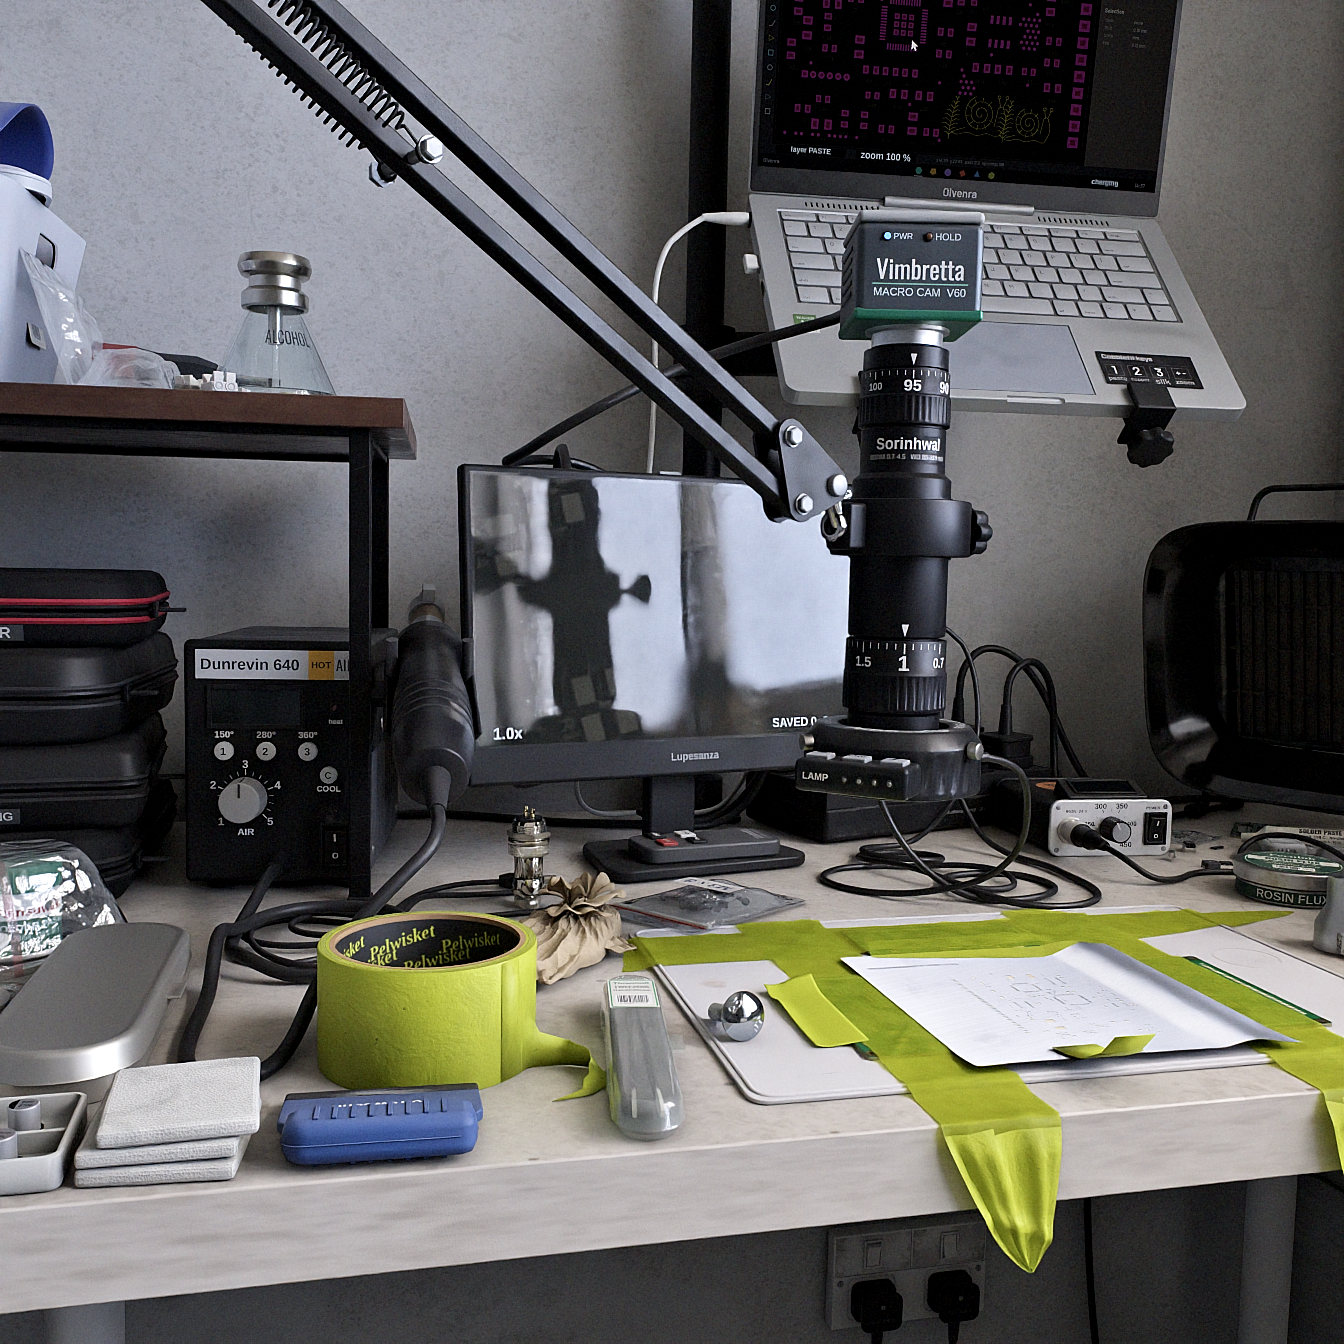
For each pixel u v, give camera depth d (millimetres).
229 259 976
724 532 876
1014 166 972
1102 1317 1244
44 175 819
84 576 740
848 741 643
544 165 1025
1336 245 1202
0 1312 402
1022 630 1160
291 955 657
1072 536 1163
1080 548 1166
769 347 1000
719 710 872
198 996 593
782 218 941
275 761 766
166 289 968
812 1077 510
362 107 466
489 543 804
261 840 769
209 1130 420
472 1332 1096
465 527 799
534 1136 457
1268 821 1066
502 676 806
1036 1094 503
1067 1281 1231
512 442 1038
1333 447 1220
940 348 644
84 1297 407
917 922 735
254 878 771
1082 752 1185
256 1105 434
